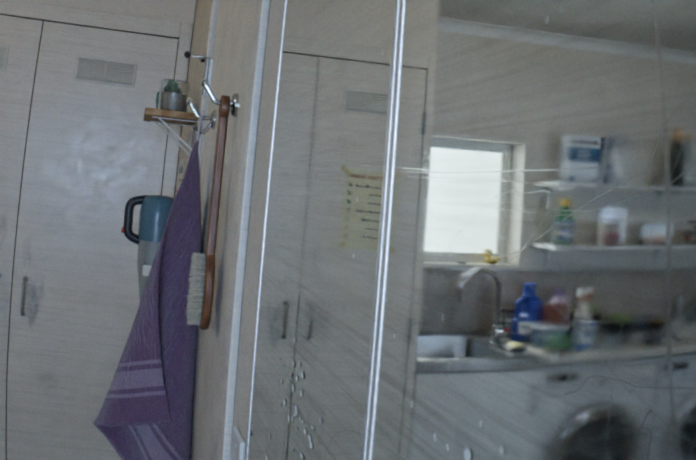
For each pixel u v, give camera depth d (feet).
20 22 8.911
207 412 4.116
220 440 3.190
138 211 8.823
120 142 8.941
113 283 8.560
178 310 4.950
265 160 3.157
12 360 8.026
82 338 8.315
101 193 8.753
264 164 3.168
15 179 8.513
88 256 8.552
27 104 8.735
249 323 3.041
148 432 4.644
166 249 5.124
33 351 8.121
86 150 8.813
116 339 8.419
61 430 7.979
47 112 8.781
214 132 5.455
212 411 3.918
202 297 4.092
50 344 8.196
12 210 8.426
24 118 8.692
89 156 8.807
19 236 8.383
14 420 7.851
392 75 1.345
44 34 8.961
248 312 3.096
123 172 8.875
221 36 5.878
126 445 4.688
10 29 8.860
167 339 4.879
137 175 8.911
